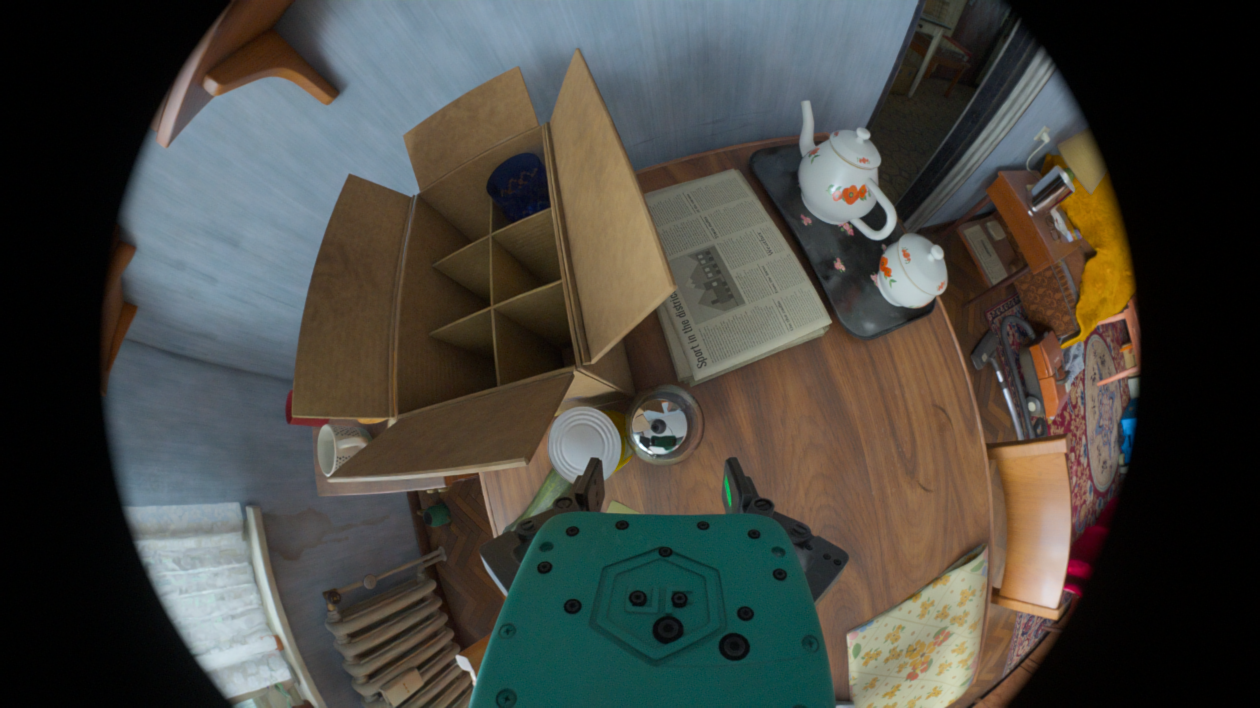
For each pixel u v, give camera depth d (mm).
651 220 107
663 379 363
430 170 257
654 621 58
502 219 301
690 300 356
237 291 305
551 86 295
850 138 242
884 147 1097
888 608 210
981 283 807
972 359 770
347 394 170
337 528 737
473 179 277
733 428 330
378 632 572
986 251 664
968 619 132
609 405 370
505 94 224
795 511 288
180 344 252
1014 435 603
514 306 253
